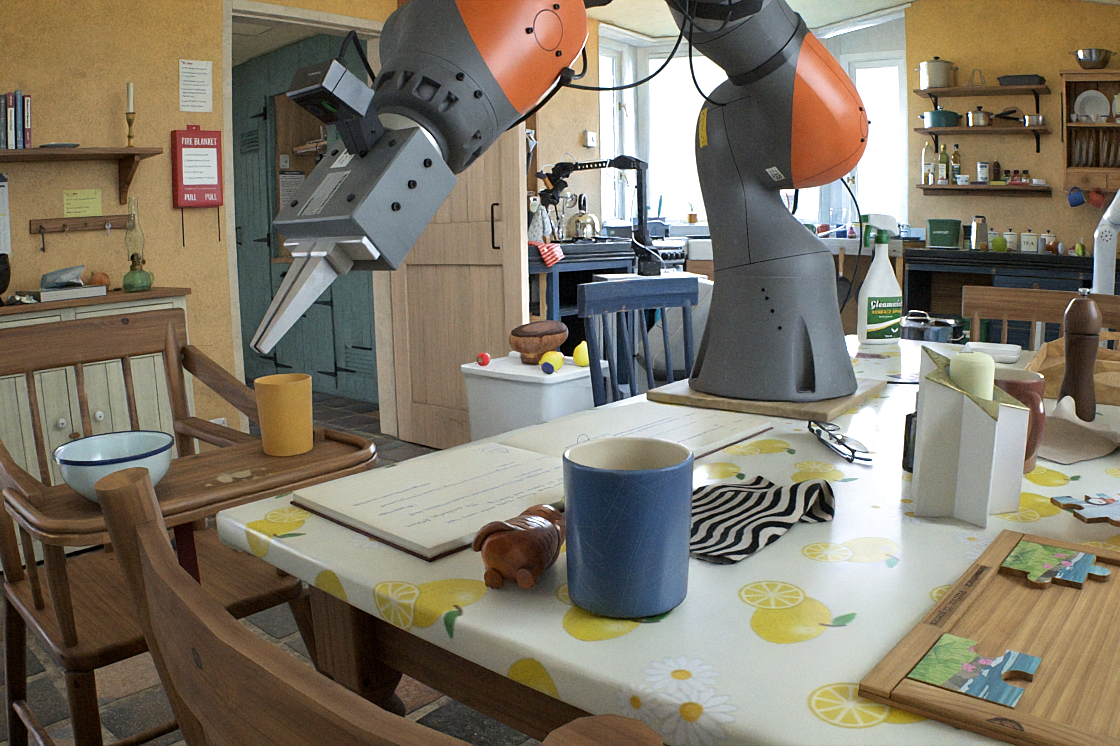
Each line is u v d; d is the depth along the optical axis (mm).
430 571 574
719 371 1096
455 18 580
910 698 375
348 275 4923
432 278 3735
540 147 4627
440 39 574
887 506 683
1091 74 4154
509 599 529
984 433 611
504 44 586
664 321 2029
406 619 533
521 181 3307
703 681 421
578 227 4653
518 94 610
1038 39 4498
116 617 906
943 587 517
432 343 3800
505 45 587
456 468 796
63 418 2417
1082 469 757
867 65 5403
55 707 1616
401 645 678
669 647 460
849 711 384
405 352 3919
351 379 5056
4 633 997
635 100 5480
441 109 566
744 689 411
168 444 765
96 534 666
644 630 482
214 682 307
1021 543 558
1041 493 692
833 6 4994
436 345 3784
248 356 5876
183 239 3031
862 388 1132
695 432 921
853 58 5432
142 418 2657
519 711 594
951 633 446
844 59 5476
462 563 589
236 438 1066
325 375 5239
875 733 363
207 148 3055
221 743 318
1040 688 377
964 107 4895
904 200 5411
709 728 387
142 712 1635
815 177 1055
